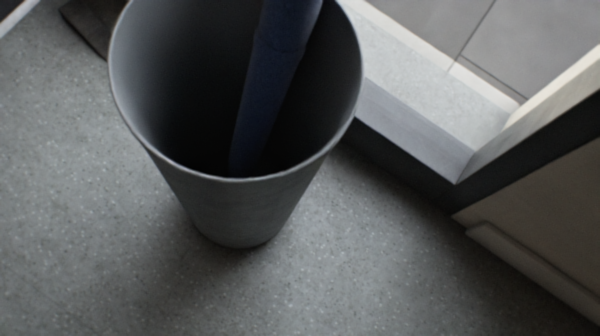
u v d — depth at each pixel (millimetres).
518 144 673
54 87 952
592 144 588
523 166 707
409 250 950
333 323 896
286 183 487
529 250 895
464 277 948
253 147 687
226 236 771
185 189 522
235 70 698
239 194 485
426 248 955
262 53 533
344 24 498
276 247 921
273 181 457
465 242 967
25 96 941
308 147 754
